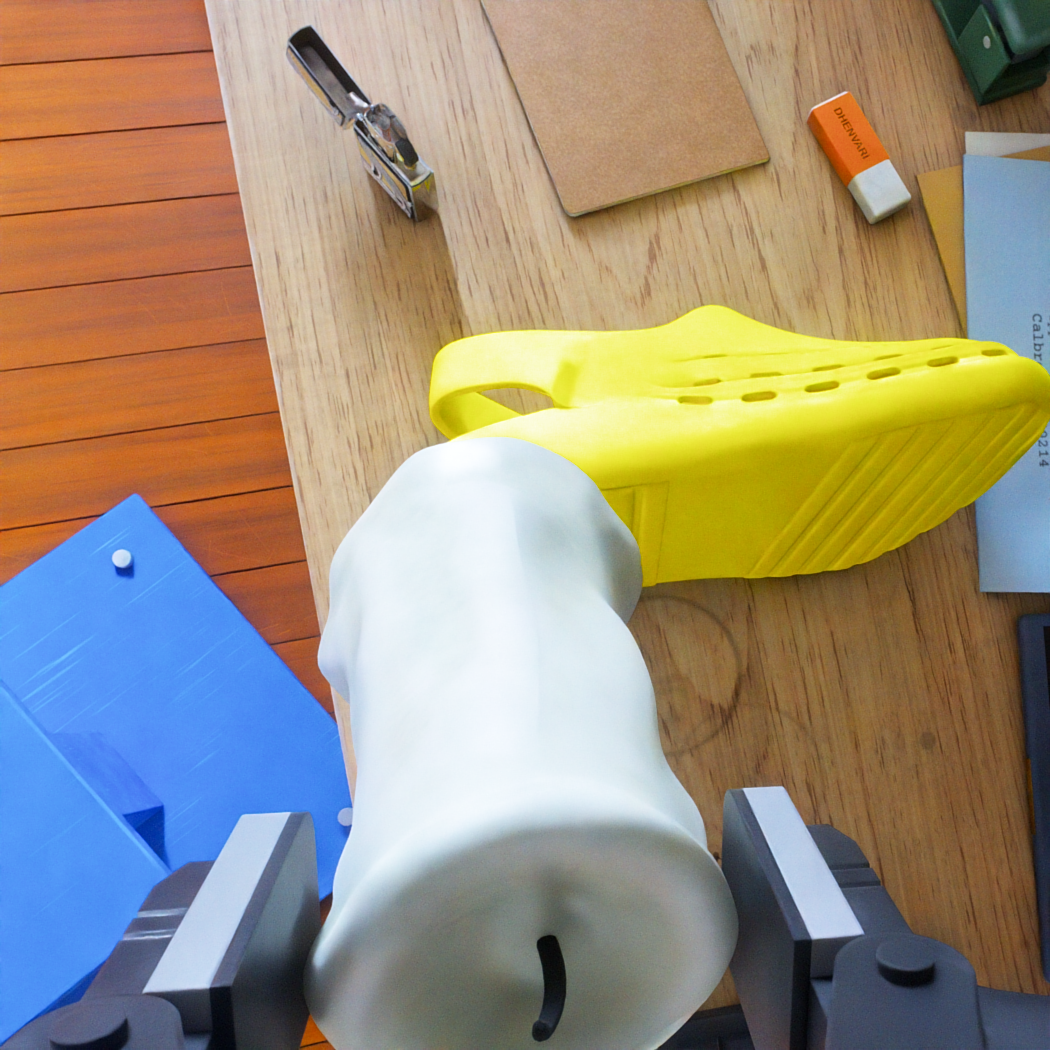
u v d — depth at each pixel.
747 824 0.124
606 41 0.529
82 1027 0.082
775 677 0.516
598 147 0.522
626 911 0.126
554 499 0.201
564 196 0.516
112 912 0.620
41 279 1.170
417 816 0.118
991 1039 0.094
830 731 0.518
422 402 0.497
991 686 0.537
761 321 0.534
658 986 0.129
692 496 0.431
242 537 1.182
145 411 1.177
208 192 1.214
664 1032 0.131
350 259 0.497
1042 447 0.548
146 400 1.178
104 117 1.201
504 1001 0.127
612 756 0.130
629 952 0.129
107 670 1.131
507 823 0.111
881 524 0.483
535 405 0.507
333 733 1.168
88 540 1.140
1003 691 0.538
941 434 0.436
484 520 0.180
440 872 0.110
